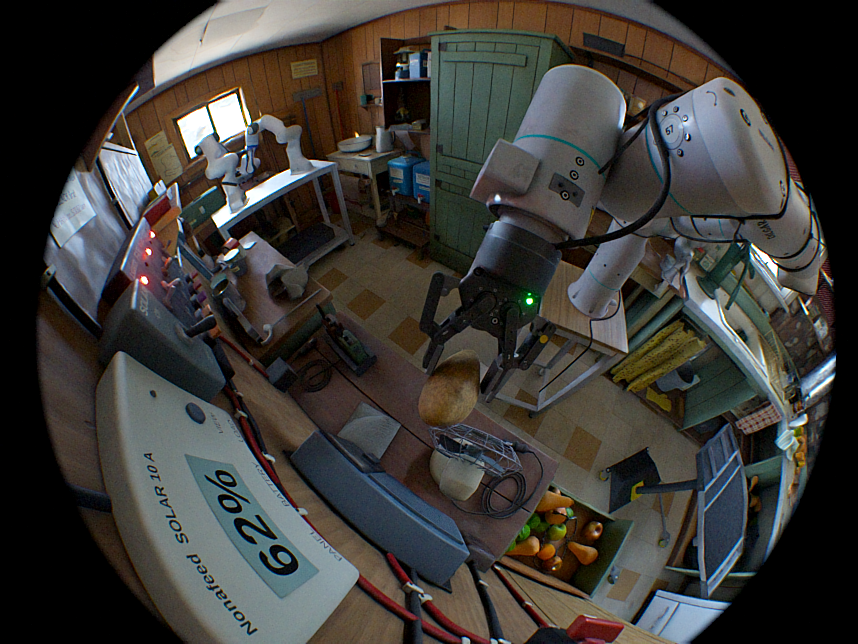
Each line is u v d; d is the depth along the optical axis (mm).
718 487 388
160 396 63
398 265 1993
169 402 68
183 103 525
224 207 1194
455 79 774
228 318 645
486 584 201
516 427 1295
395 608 88
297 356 615
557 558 477
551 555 484
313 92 1412
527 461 497
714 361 1054
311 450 226
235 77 722
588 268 613
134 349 63
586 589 356
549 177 145
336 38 916
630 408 1323
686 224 301
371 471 256
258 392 334
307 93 1377
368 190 2146
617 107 110
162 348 82
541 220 168
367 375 611
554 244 176
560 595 319
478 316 217
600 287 586
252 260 791
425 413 224
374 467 289
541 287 192
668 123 68
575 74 104
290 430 326
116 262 73
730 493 346
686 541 624
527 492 456
